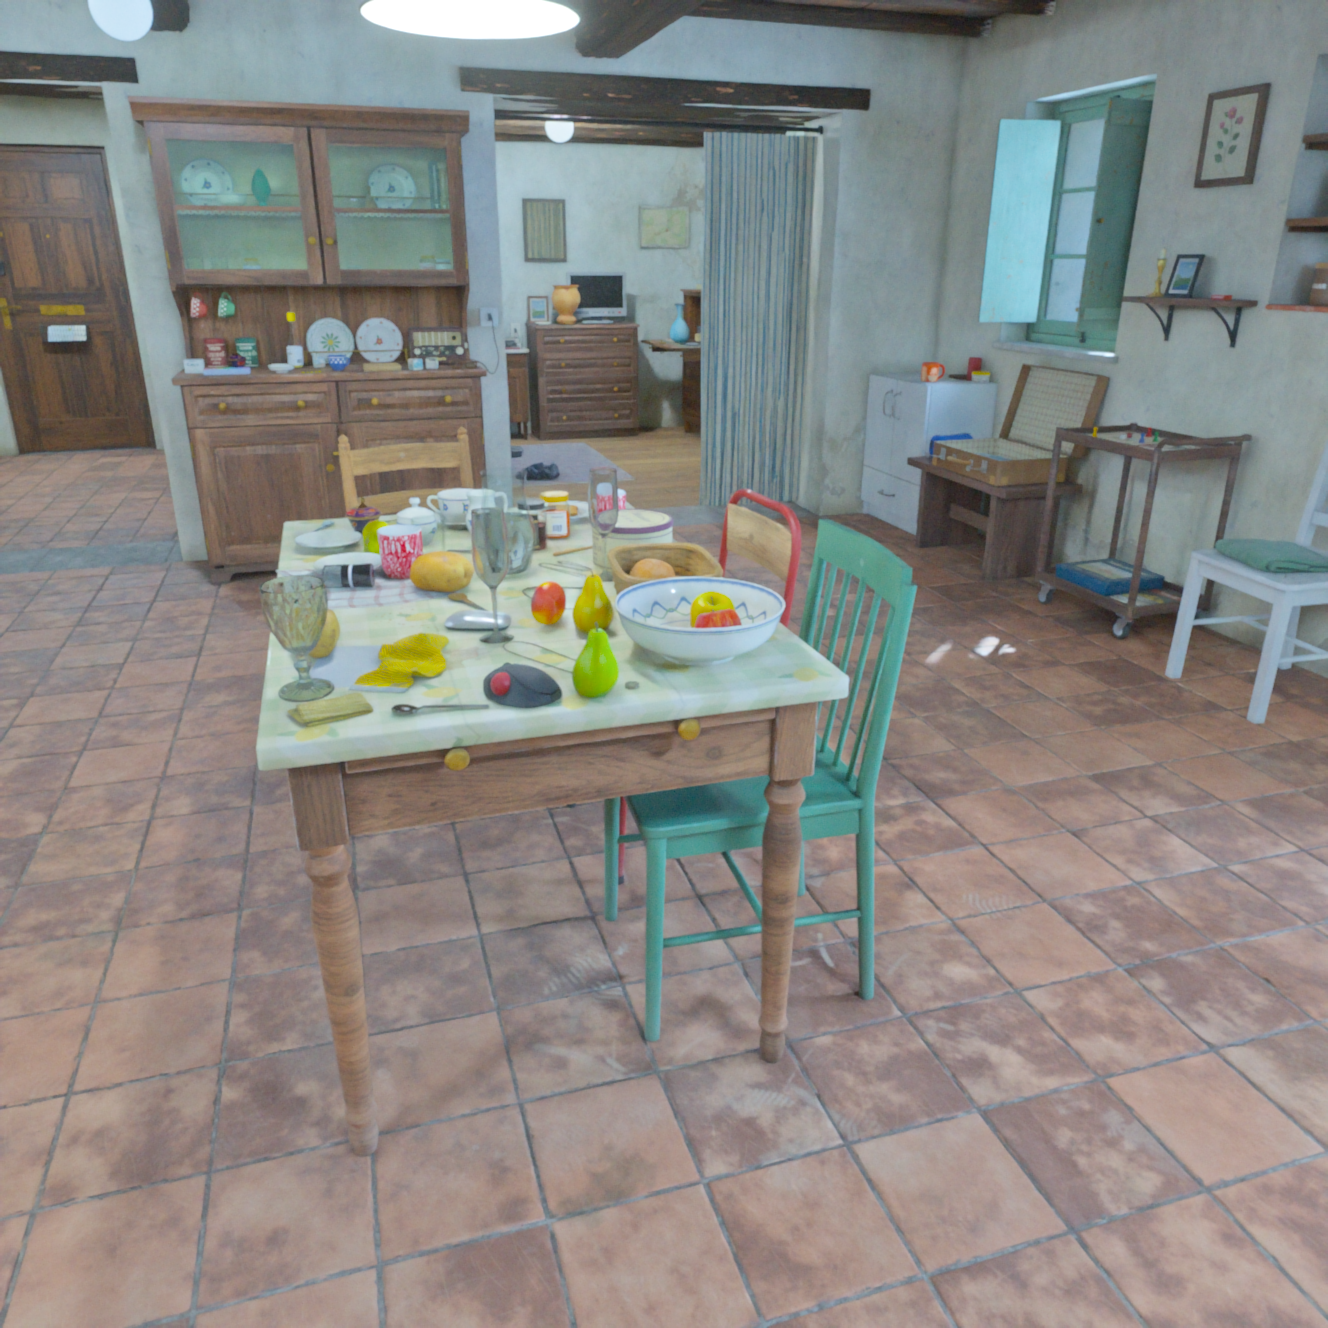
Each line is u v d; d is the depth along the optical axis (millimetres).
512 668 1489
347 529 2435
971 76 5221
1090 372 4630
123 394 7808
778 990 1829
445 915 2314
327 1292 1470
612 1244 1543
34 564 4948
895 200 5438
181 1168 1669
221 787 2870
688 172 8376
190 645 3920
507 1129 1746
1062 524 4920
